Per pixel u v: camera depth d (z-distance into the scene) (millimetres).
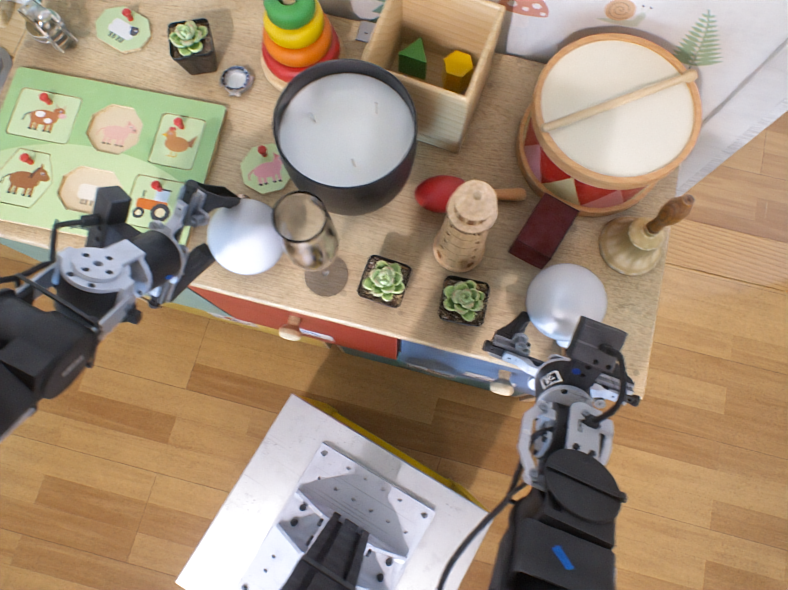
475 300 679
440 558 842
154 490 1311
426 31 772
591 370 547
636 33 742
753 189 1482
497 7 689
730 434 1344
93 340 490
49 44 819
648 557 1283
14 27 986
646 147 671
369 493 853
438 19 742
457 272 746
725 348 1389
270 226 676
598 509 430
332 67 656
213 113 786
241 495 861
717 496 1313
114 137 783
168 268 587
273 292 739
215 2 836
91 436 1338
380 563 826
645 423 1349
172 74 810
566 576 390
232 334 1393
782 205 1473
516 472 516
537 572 389
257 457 873
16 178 764
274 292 739
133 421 1345
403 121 656
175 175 765
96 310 520
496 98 803
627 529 1296
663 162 667
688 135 675
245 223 661
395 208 766
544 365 607
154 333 1392
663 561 1281
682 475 1323
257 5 835
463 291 676
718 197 1477
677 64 691
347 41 823
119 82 806
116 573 1272
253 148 779
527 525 417
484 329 729
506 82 809
